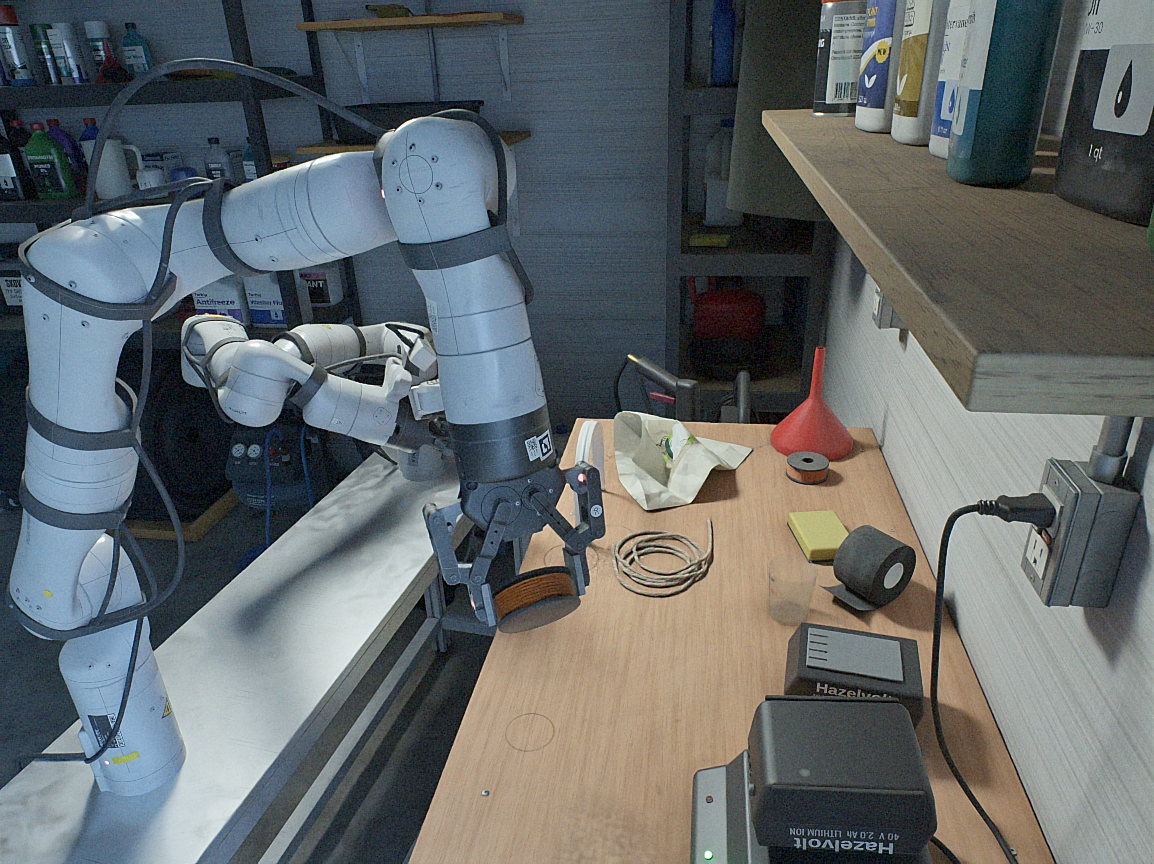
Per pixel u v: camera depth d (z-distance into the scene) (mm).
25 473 726
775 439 1395
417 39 2494
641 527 1180
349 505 1578
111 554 871
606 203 2619
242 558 2667
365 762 1874
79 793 963
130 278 601
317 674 1138
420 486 1638
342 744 1749
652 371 1682
